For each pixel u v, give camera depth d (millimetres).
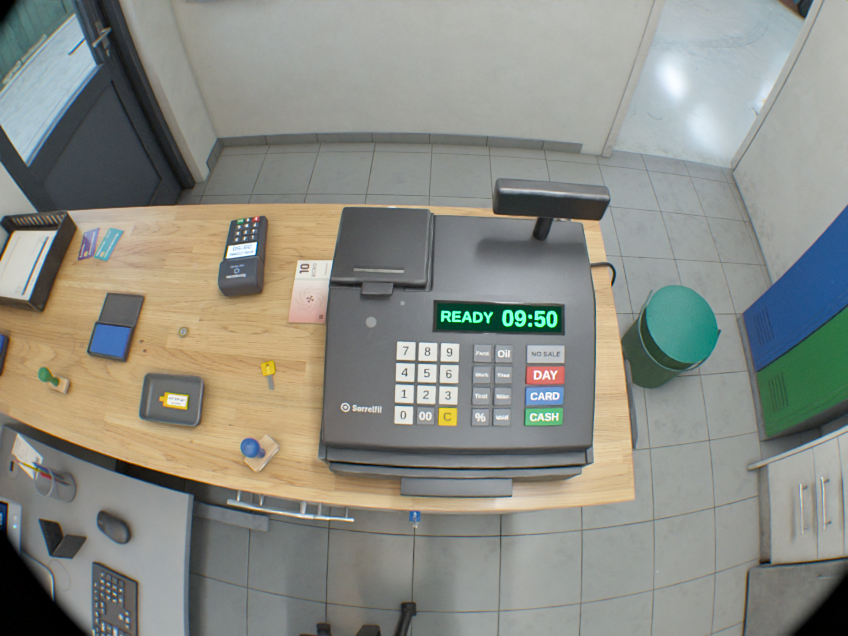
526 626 1206
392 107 2167
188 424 637
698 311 1504
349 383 560
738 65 3247
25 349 690
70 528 674
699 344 1433
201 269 817
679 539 1353
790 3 5337
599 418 691
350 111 2186
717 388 1685
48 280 759
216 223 876
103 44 1267
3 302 721
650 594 1240
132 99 1584
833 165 1435
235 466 629
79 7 1057
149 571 666
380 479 636
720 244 2096
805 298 1339
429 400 554
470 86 2045
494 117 2206
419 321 578
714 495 1436
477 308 581
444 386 558
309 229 872
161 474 1428
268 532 1363
